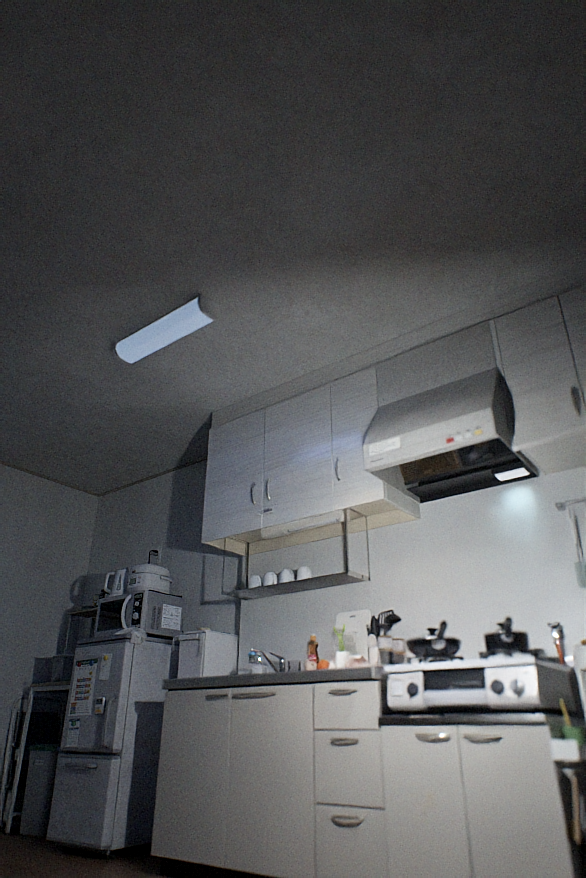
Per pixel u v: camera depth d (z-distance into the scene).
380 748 2.150
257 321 2.924
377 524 3.107
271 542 3.515
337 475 2.897
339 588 3.126
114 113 1.940
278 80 1.840
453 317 2.857
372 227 2.375
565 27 1.699
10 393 3.558
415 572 2.891
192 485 4.360
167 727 2.812
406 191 2.216
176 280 2.659
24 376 3.386
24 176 2.163
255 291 2.724
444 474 2.797
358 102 1.903
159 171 2.141
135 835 3.037
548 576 2.509
